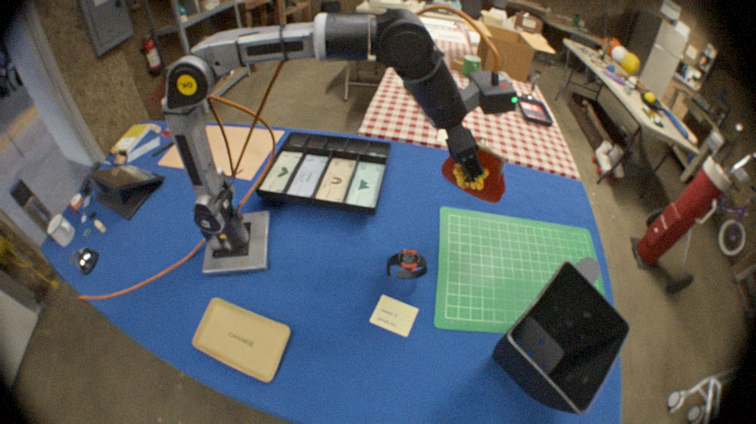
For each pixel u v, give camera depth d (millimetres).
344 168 714
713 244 1366
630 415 750
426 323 505
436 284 557
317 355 464
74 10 864
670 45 2123
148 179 666
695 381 707
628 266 1337
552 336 457
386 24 252
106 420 716
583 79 3419
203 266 550
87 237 595
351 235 633
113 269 539
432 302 532
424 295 542
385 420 389
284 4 3310
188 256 571
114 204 669
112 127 1631
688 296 1107
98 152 1541
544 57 3746
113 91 1534
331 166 719
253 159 794
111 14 1152
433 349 471
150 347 433
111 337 1024
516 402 391
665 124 1222
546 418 360
